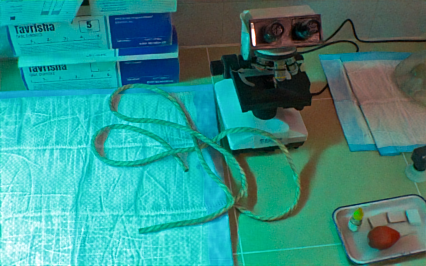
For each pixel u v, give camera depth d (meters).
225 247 1.108
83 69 1.350
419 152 1.195
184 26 1.463
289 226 1.148
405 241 1.125
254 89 1.156
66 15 1.237
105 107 1.347
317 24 0.974
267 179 1.227
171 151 1.239
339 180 1.229
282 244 1.120
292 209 1.163
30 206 1.157
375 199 1.196
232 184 1.216
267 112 1.226
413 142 1.294
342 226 1.148
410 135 1.307
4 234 1.111
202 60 1.477
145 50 1.345
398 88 1.418
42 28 1.274
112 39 1.324
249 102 1.131
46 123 1.314
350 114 1.358
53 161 1.241
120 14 1.271
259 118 1.241
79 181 1.203
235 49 1.510
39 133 1.294
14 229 1.120
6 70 1.439
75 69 1.347
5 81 1.411
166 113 1.343
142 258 1.088
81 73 1.358
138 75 1.383
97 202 1.170
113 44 1.335
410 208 1.180
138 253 1.096
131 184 1.205
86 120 1.321
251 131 1.209
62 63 1.313
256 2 1.431
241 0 1.422
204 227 1.138
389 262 1.095
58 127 1.308
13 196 1.176
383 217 1.155
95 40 1.321
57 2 1.219
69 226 1.127
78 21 1.275
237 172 1.237
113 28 1.301
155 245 1.109
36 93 1.374
